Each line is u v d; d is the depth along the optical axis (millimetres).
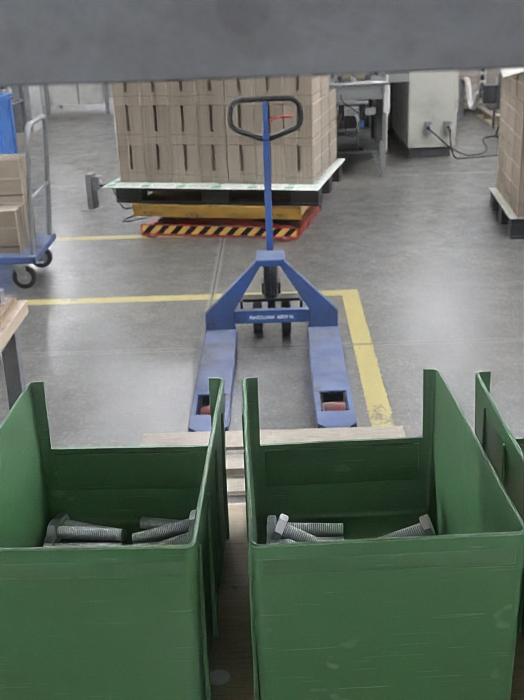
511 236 6808
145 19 250
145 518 763
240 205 7003
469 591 532
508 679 557
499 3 248
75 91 14049
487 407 691
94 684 555
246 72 255
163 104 6895
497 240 6803
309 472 760
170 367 4791
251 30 251
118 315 5569
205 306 5666
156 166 7073
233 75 255
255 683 570
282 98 4878
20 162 6124
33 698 560
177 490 768
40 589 532
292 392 4450
